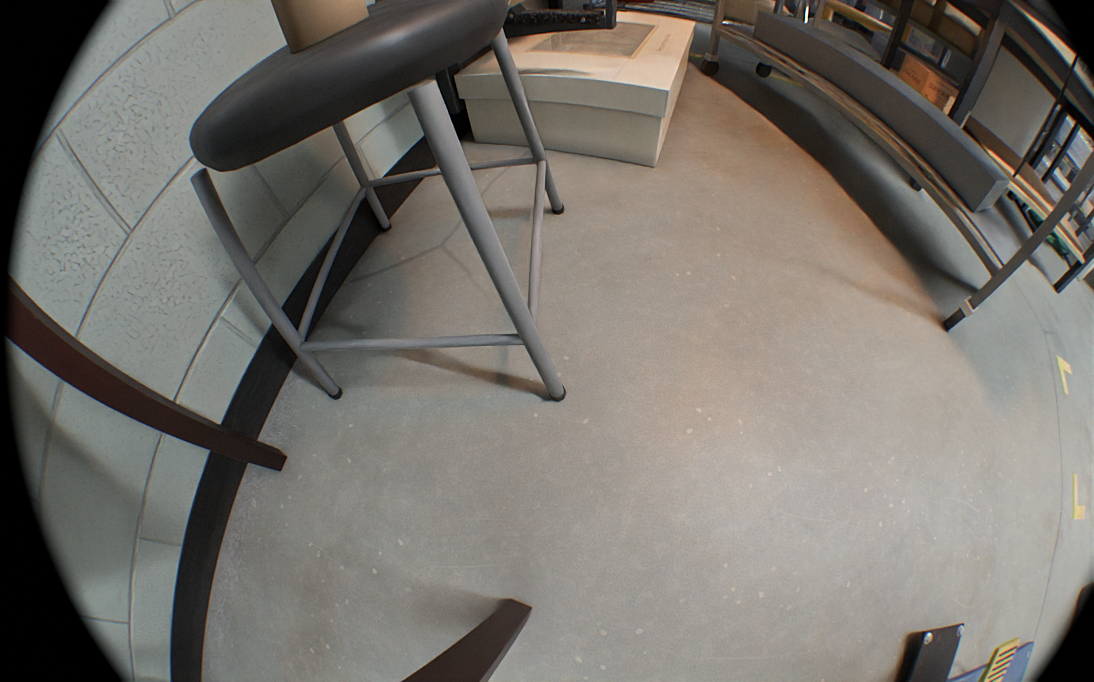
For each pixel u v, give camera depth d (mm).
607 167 774
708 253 641
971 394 465
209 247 331
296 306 531
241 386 433
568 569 400
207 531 340
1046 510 272
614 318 578
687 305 587
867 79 555
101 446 158
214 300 360
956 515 357
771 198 724
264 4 231
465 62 751
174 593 226
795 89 1090
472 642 218
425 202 741
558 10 510
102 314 167
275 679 257
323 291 590
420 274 637
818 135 897
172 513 274
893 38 757
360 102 179
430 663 159
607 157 787
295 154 432
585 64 662
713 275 616
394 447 481
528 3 873
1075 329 502
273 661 276
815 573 367
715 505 432
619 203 711
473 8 190
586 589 386
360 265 659
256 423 472
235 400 422
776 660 309
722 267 625
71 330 115
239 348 424
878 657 269
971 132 613
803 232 672
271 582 354
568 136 766
